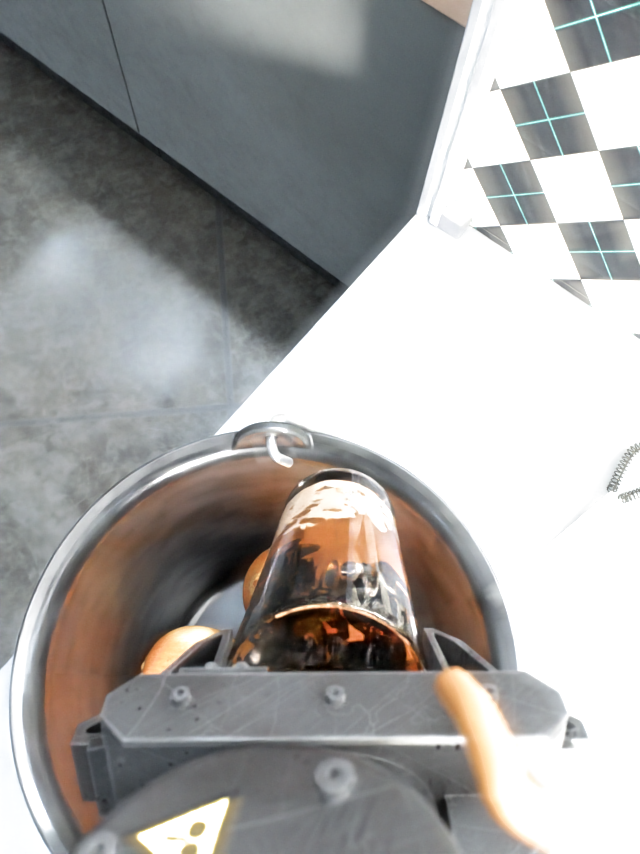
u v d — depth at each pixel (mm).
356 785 102
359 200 1299
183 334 1655
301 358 797
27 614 440
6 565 1462
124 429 1571
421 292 832
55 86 1879
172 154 1658
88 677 501
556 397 795
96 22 1437
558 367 807
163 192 1783
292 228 1546
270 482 531
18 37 1729
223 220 1764
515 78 664
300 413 775
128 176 1794
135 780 183
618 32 569
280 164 1384
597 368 809
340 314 817
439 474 759
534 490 757
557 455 772
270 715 170
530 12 604
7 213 1743
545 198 753
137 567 538
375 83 1047
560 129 675
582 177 701
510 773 61
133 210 1762
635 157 645
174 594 630
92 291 1682
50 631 448
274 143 1342
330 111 1163
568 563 733
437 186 814
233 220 1765
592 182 698
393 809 98
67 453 1547
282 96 1217
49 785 414
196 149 1563
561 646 705
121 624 551
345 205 1342
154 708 172
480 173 788
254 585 591
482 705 70
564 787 206
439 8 870
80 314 1660
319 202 1394
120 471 1539
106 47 1486
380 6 934
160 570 576
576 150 681
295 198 1443
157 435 1570
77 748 201
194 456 480
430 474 758
